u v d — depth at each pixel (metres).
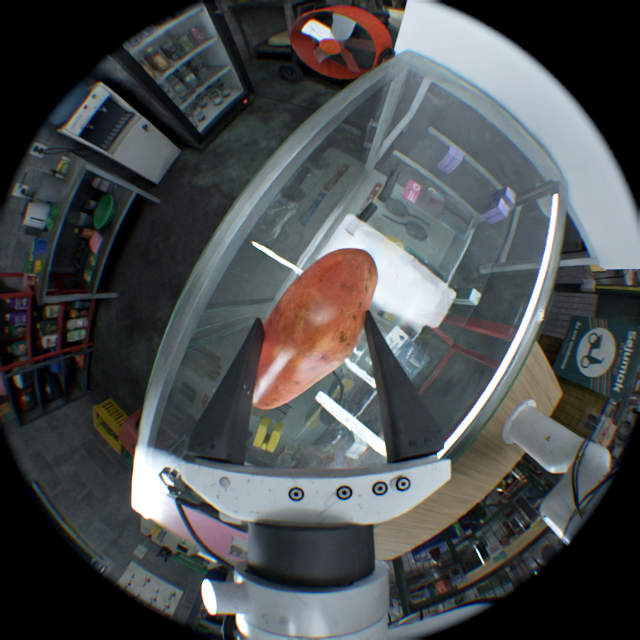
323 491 0.080
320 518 0.069
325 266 0.177
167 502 0.315
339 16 0.341
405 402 0.116
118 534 0.482
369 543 0.059
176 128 0.817
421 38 0.147
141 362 1.289
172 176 1.144
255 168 1.134
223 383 0.136
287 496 0.078
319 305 0.168
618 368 0.265
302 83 1.034
